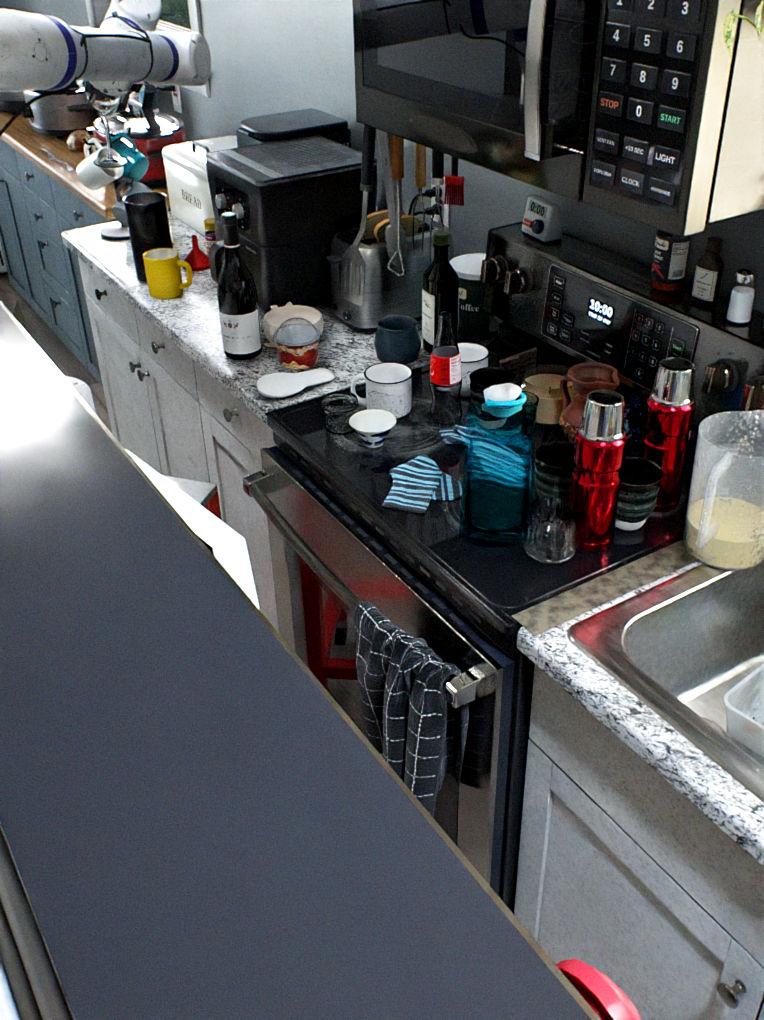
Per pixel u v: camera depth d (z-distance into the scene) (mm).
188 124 3484
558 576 1474
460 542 1550
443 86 1503
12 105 4067
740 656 1581
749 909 1192
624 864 1412
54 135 3736
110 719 188
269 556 2303
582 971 153
